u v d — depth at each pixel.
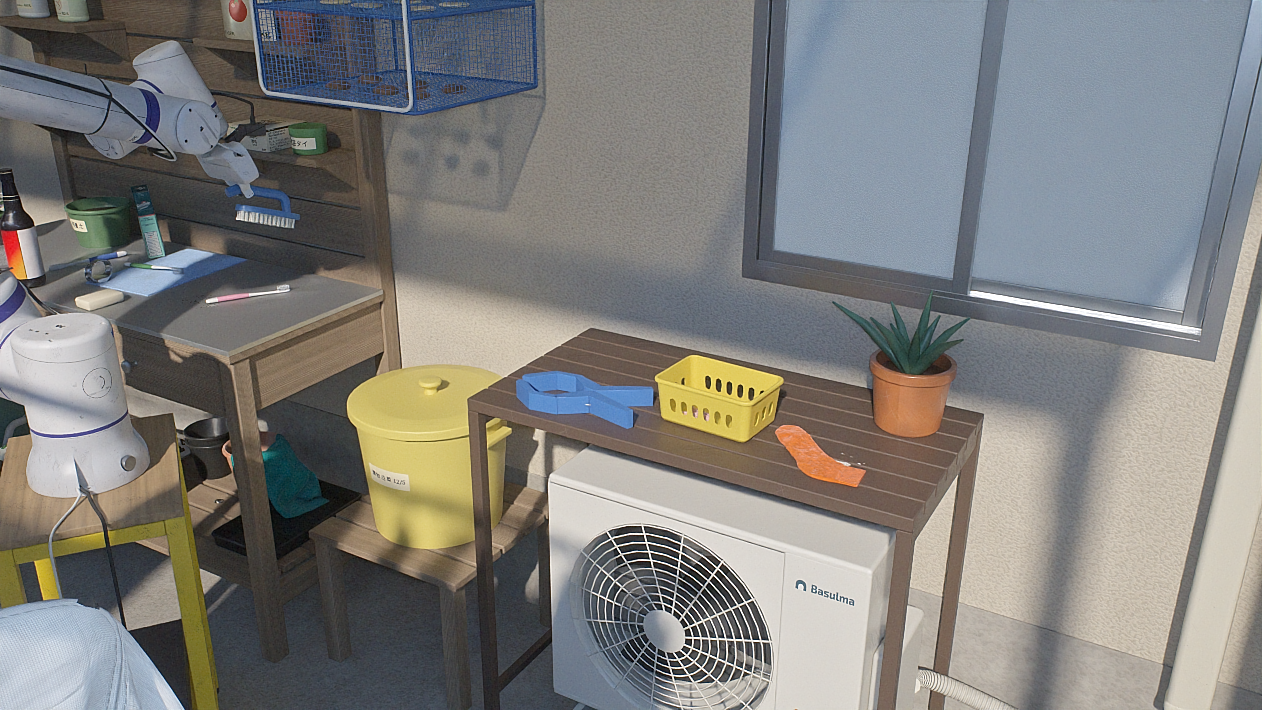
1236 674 1.954
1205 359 1.804
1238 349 1.776
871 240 2.044
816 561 1.890
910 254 2.015
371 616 2.754
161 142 1.959
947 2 1.839
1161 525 1.932
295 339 2.441
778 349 2.204
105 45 2.780
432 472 2.315
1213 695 1.927
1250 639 1.921
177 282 2.663
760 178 2.102
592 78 2.215
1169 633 1.990
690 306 2.276
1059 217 1.888
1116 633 2.041
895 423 1.915
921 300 2.015
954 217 1.952
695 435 1.924
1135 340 1.849
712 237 2.196
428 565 2.343
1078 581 2.044
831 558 1.875
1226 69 1.694
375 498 2.411
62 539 1.832
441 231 2.555
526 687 2.509
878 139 1.975
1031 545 2.068
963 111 1.884
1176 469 1.888
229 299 2.550
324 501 2.877
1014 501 2.056
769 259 2.155
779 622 1.975
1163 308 1.847
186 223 2.954
